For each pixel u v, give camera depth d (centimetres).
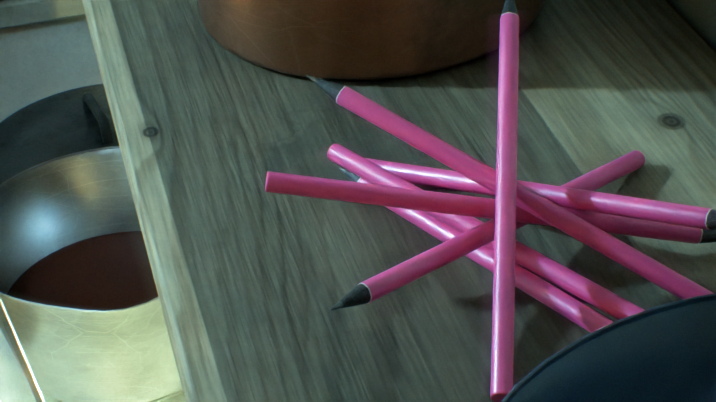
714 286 58.5
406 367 55.8
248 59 74.2
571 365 40.7
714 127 67.6
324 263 61.2
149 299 176.3
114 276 180.3
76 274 181.1
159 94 73.0
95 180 184.6
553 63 73.1
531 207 58.3
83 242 186.3
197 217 64.4
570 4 77.9
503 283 55.5
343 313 58.5
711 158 65.6
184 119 71.0
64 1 283.6
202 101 72.2
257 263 61.5
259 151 68.3
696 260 59.9
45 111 247.7
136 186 66.9
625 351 41.6
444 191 64.8
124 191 185.5
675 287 56.8
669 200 63.3
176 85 73.6
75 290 178.5
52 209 183.6
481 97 70.9
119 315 159.2
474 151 67.2
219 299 59.7
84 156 183.3
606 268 59.8
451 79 72.4
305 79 73.3
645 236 59.5
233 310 59.1
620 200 57.6
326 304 59.1
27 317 162.4
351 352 56.6
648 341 41.8
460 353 56.2
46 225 183.5
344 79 72.5
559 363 40.6
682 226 59.5
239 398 55.0
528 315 57.8
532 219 58.9
